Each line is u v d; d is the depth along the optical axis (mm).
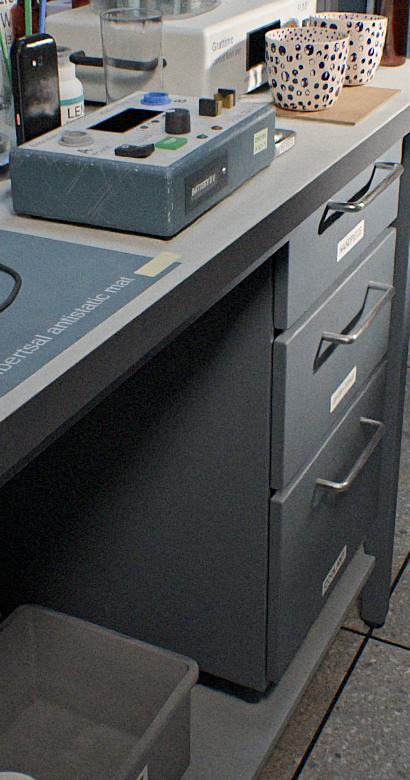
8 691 1460
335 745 1643
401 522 2157
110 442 1411
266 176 1053
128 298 789
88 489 1461
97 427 1412
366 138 1177
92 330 742
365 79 1375
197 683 1557
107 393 840
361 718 1692
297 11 1418
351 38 1341
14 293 790
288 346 1244
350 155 1135
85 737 1462
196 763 1426
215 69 1227
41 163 913
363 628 1878
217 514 1374
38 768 1415
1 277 827
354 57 1351
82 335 734
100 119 1010
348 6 3139
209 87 1222
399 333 1646
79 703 1489
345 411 1522
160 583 1464
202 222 936
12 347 718
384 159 1463
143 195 882
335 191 1111
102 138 951
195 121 1001
